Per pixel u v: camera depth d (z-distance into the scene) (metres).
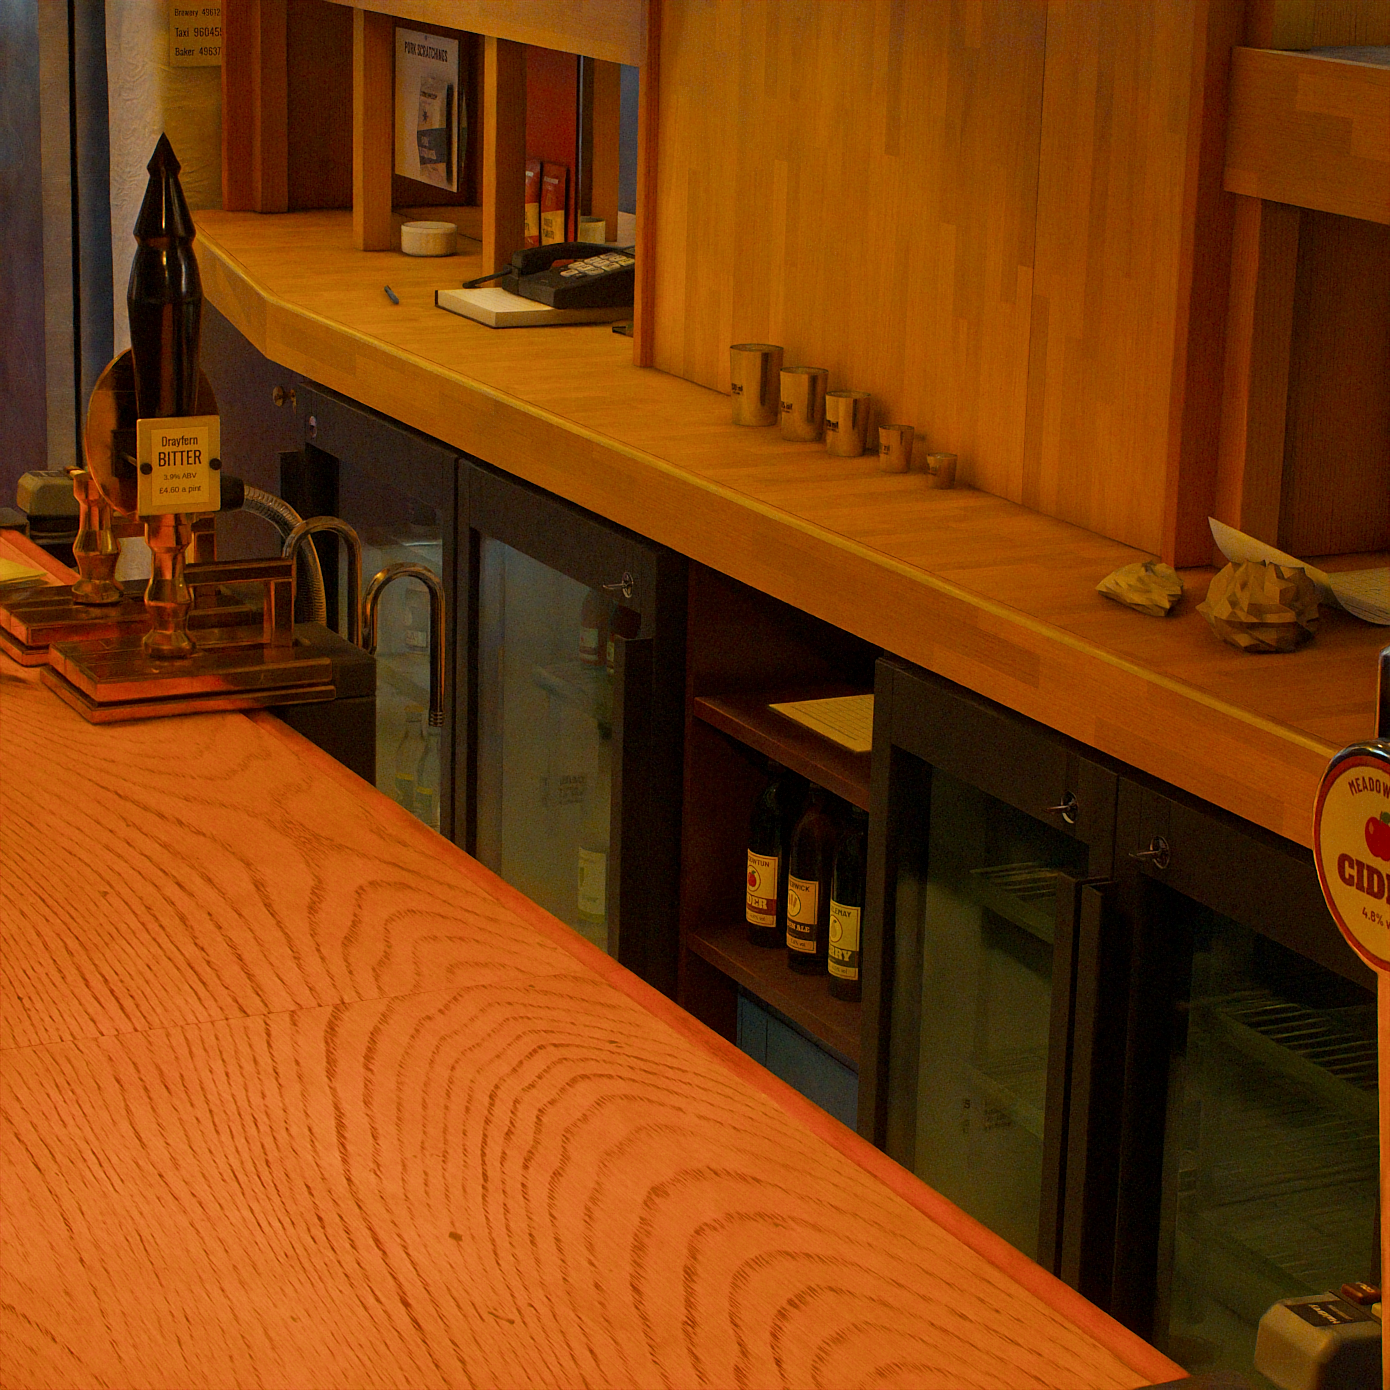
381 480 5.253
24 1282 1.553
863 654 4.279
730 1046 1.863
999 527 3.854
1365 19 3.620
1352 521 3.764
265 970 1.950
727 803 4.245
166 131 6.152
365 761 2.519
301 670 2.481
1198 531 3.680
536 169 5.646
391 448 4.881
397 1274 1.570
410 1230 1.617
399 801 5.323
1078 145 3.799
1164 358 3.689
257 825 2.208
